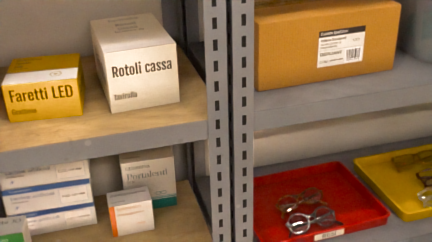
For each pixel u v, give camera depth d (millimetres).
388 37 1084
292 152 1556
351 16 1036
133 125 953
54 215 1299
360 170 1469
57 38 1232
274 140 1520
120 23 1082
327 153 1591
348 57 1077
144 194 1291
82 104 1011
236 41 906
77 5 1209
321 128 1543
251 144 1011
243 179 1044
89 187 1284
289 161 1557
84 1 1209
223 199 1054
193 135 972
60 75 974
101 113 999
